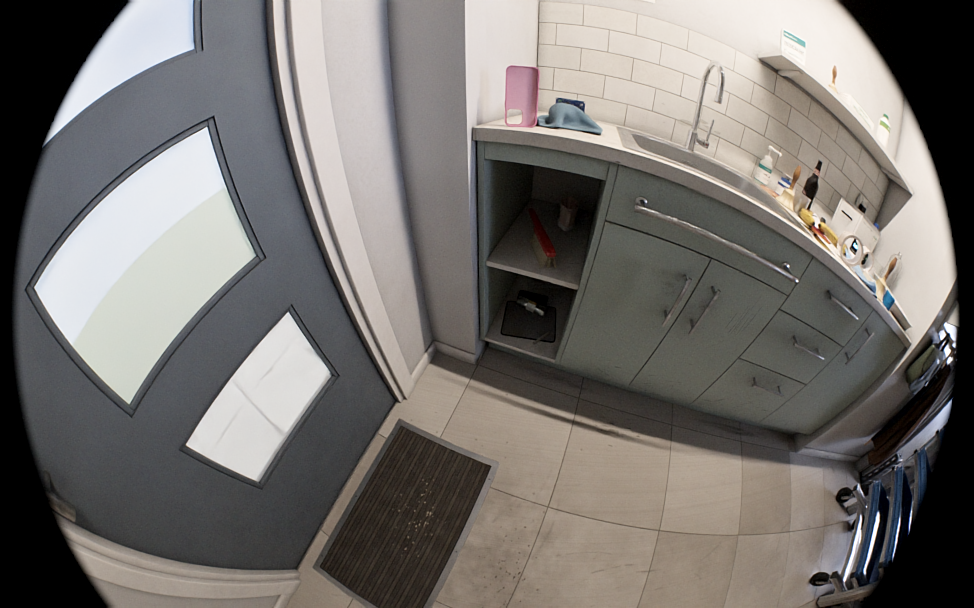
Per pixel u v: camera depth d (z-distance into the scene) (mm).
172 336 238
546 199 1156
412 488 804
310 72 274
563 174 1041
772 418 695
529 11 519
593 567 600
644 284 646
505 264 819
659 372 830
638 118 755
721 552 508
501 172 728
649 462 837
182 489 219
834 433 467
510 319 1152
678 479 769
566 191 1091
